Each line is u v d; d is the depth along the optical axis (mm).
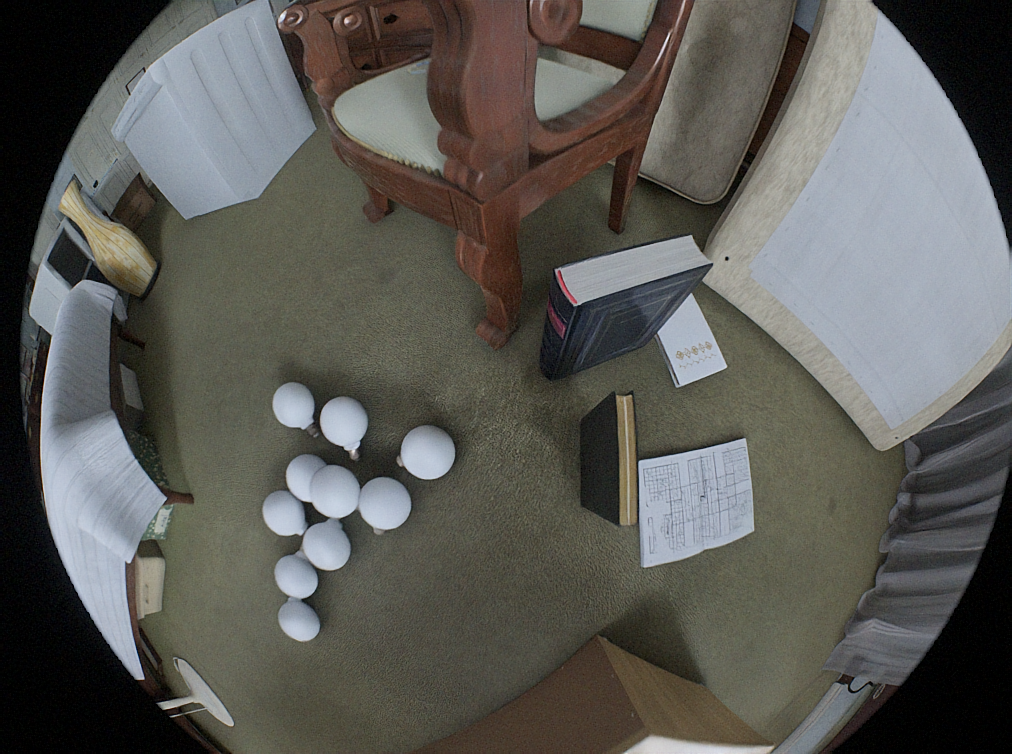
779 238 446
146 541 336
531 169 311
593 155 373
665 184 736
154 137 310
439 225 750
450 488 537
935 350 228
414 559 487
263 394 594
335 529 454
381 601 450
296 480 444
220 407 578
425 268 702
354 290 685
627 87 316
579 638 429
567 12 144
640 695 236
